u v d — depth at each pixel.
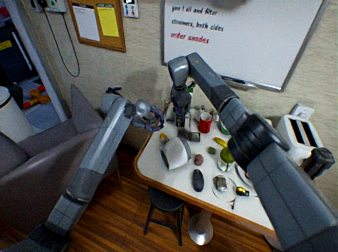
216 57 0.942
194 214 1.424
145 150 0.937
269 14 0.744
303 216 0.218
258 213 0.715
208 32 0.884
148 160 0.890
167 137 1.011
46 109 2.354
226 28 0.841
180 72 0.645
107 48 1.186
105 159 0.512
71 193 0.462
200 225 1.241
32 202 0.938
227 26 0.835
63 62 1.358
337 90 0.816
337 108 0.860
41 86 2.633
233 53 0.895
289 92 0.908
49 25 1.187
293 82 0.872
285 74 0.855
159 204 1.025
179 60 0.642
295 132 0.840
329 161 0.495
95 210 1.425
